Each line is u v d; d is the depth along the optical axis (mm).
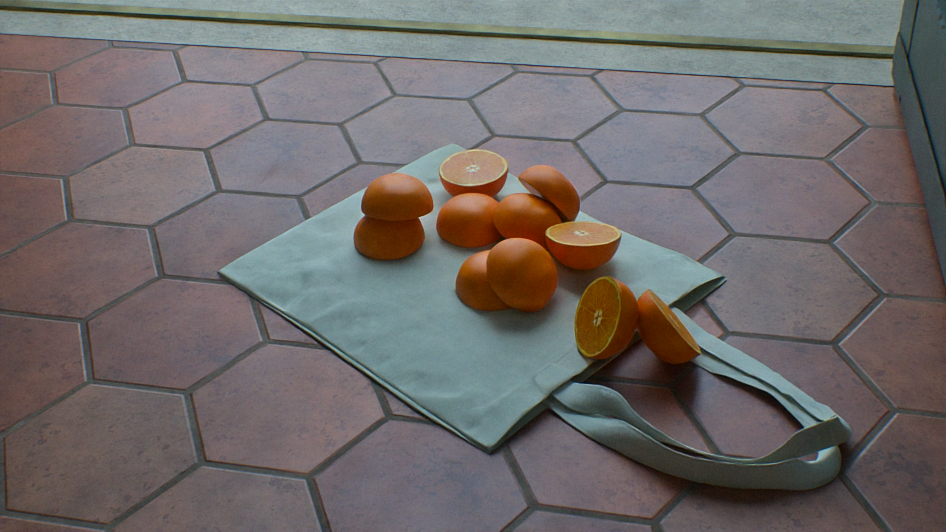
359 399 1091
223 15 1740
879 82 1506
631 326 1066
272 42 1674
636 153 1402
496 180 1281
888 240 1245
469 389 1075
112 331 1185
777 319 1152
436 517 975
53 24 1755
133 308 1213
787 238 1255
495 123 1471
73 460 1046
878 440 1020
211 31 1711
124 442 1061
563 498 985
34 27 1749
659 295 1164
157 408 1094
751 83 1521
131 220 1339
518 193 1240
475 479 1006
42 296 1236
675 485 991
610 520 964
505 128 1461
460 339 1129
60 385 1125
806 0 1702
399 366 1110
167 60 1648
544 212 1220
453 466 1019
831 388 1073
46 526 987
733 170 1363
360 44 1657
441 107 1509
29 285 1252
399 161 1412
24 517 996
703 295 1184
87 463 1042
